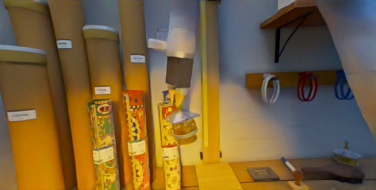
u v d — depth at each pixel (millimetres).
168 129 495
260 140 802
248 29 722
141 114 496
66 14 549
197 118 765
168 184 528
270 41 736
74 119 594
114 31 579
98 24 679
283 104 783
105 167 496
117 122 604
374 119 293
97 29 535
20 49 444
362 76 273
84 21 608
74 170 665
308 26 730
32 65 465
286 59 753
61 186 549
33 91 468
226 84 751
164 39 704
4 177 556
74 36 566
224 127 780
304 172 642
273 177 647
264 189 603
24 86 455
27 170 478
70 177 648
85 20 674
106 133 489
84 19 610
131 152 492
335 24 303
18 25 532
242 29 720
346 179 668
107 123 490
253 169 703
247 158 812
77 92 584
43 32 561
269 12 718
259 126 791
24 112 458
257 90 765
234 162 791
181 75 340
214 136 740
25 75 454
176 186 533
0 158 545
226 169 705
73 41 564
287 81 735
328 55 763
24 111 458
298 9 527
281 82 734
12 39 592
